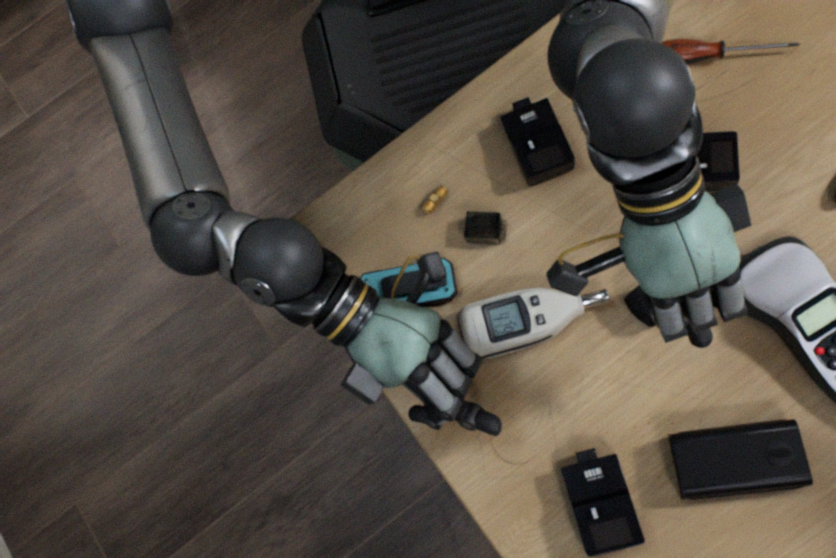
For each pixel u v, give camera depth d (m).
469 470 0.876
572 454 0.863
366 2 1.604
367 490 1.626
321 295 0.759
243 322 1.761
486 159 0.964
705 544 0.821
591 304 0.879
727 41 0.951
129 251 1.850
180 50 1.964
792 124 0.914
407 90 1.549
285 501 1.648
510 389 0.890
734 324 0.869
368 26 1.598
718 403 0.852
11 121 1.990
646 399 0.865
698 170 0.622
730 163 0.885
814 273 0.828
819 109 0.913
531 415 0.880
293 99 1.881
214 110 1.908
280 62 1.911
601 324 0.892
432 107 1.531
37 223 1.907
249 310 1.766
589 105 0.583
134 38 0.871
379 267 0.952
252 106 1.894
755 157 0.911
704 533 0.824
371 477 1.631
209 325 1.772
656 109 0.567
